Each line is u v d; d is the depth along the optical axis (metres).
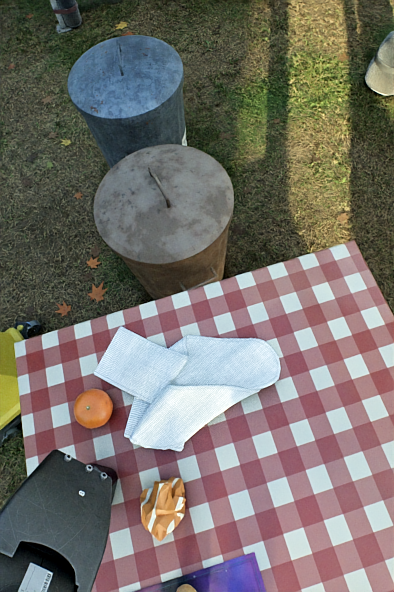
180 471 0.430
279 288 0.506
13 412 1.208
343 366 0.461
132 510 0.418
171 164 0.931
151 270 0.937
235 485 0.420
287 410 0.446
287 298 0.499
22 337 1.327
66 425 0.458
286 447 0.431
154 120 1.100
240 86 1.882
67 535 0.229
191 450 0.437
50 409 0.467
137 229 0.874
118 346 0.488
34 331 1.437
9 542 0.208
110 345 0.489
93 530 0.241
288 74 1.881
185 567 0.394
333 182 1.626
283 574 0.385
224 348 0.476
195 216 0.875
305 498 0.410
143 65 1.068
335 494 0.409
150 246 0.864
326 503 0.407
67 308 1.490
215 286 0.513
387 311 0.483
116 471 0.434
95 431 0.453
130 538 0.408
